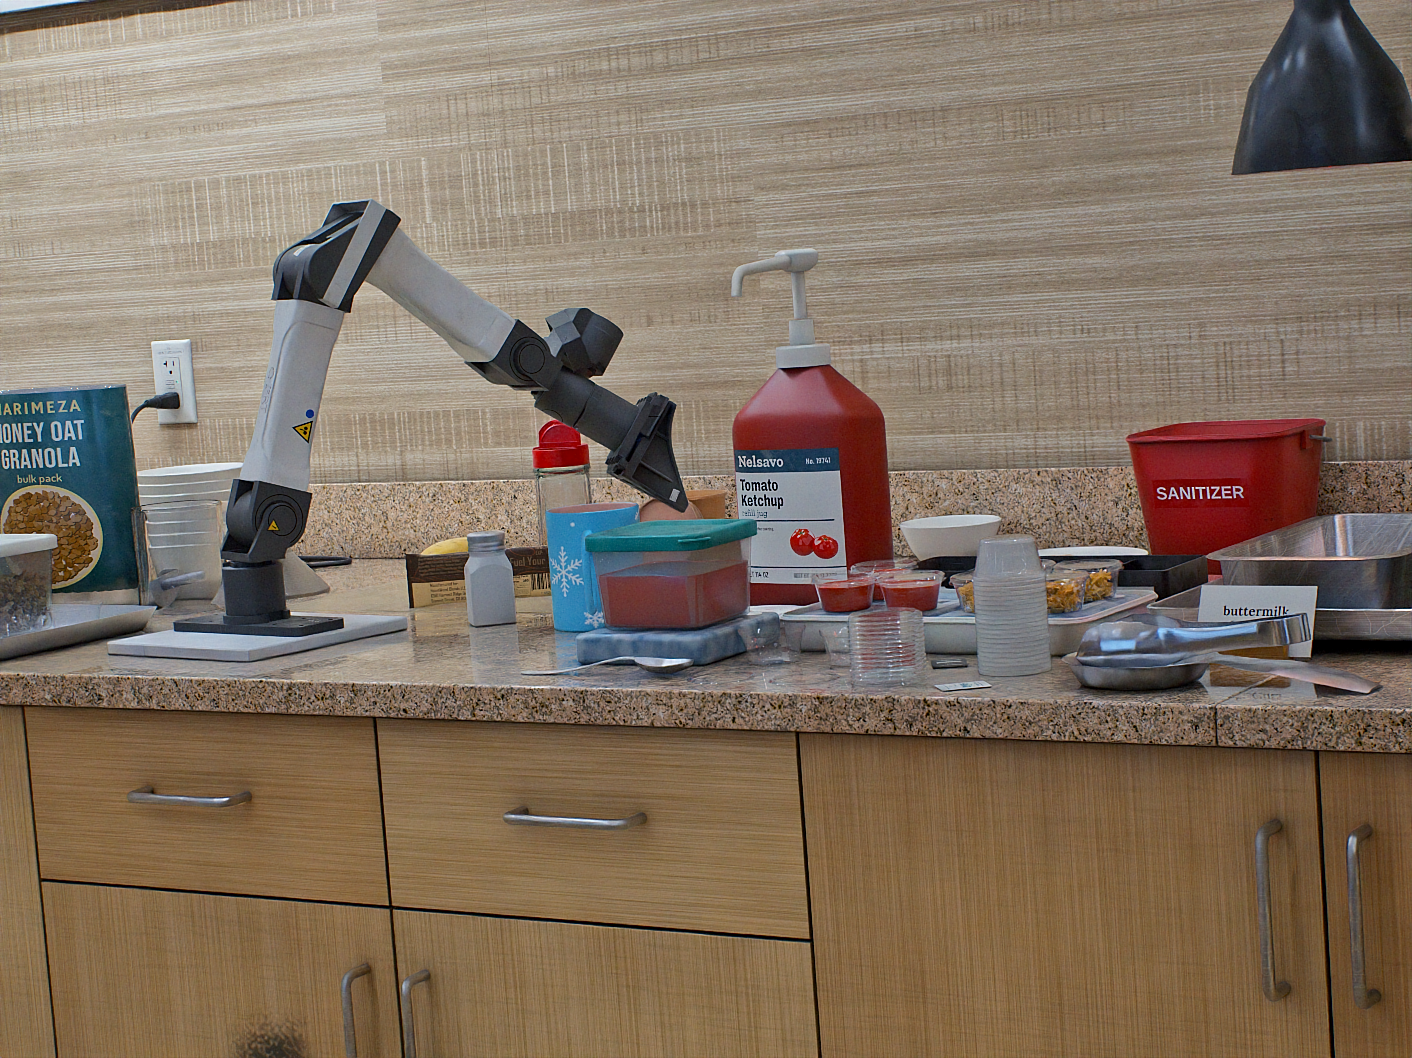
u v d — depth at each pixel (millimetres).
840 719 2319
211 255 3785
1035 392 3166
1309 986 2157
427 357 3614
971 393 3209
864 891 2357
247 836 2718
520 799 2537
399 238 2955
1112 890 2235
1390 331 2942
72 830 2842
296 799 2679
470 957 2590
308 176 3680
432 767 2586
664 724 2413
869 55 3223
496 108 3508
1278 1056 2178
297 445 2910
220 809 2732
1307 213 2973
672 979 2473
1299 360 2998
